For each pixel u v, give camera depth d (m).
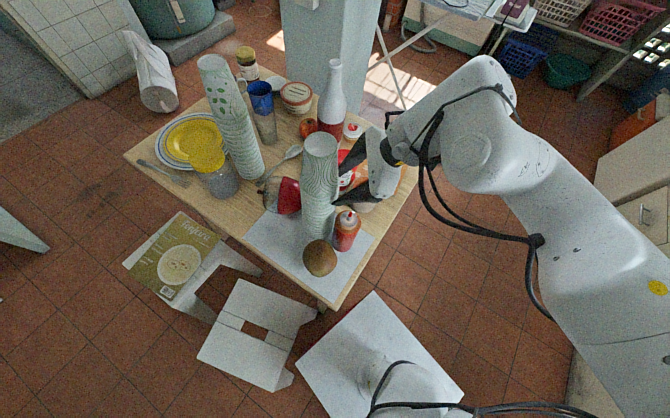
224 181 0.727
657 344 0.155
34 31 1.461
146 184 1.558
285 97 0.828
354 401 0.650
